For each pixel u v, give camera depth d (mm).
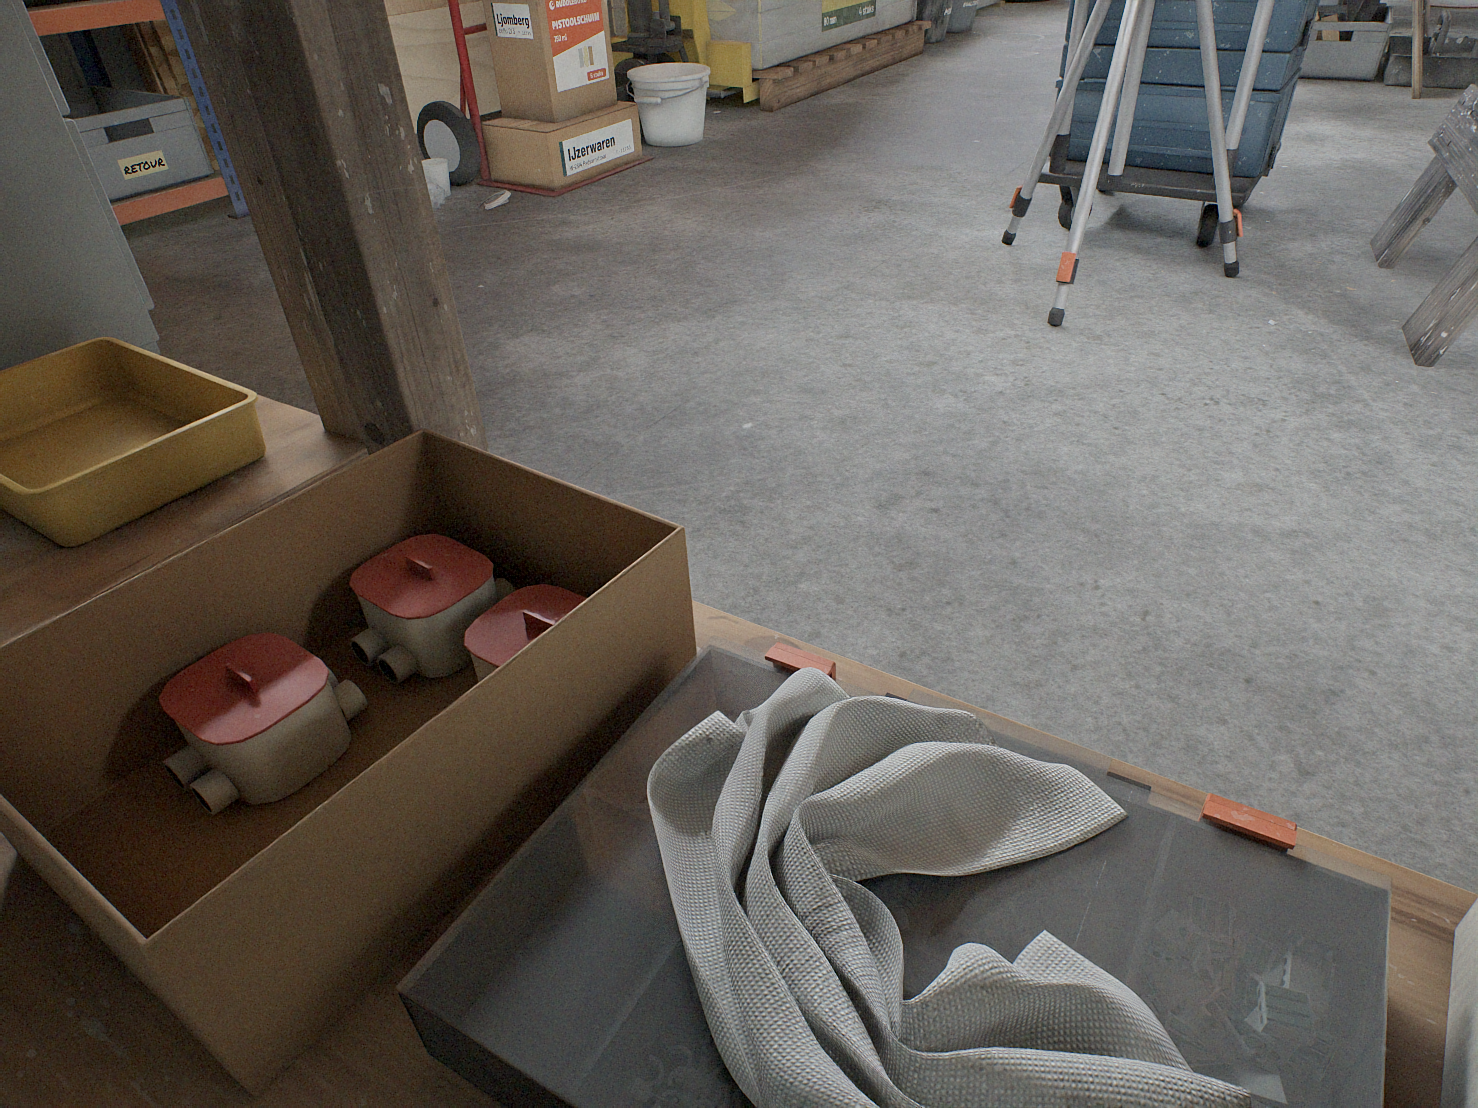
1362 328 1521
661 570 505
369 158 536
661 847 390
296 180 546
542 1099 344
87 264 963
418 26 2693
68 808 500
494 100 2967
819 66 3193
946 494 1169
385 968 423
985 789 421
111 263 981
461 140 2323
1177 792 491
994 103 3012
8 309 916
